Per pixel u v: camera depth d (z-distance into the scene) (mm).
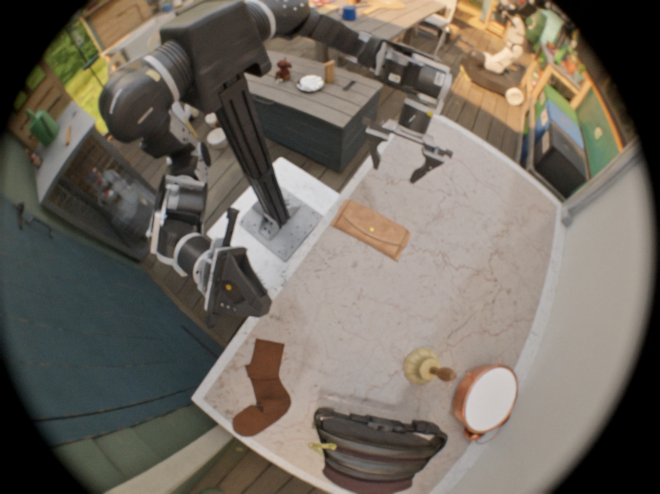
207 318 329
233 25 248
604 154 751
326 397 470
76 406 223
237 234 942
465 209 591
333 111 1160
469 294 523
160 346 739
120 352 512
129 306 805
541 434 259
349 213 575
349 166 1576
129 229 1276
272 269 894
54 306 376
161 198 388
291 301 538
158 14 1255
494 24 2353
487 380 406
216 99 331
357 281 546
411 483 289
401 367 483
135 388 436
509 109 1793
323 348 504
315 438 440
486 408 387
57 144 687
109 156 1474
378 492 283
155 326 850
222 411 462
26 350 187
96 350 423
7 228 298
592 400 181
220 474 991
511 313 500
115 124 223
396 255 556
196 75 275
